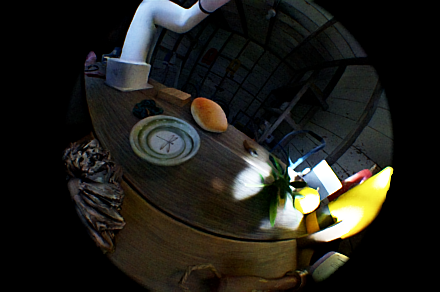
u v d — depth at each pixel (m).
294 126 0.657
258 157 0.246
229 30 1.255
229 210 0.090
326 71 0.592
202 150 0.144
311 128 0.702
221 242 0.057
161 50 0.805
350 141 0.250
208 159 0.137
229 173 0.139
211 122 0.164
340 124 0.377
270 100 2.222
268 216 0.107
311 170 0.195
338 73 0.355
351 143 0.251
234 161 0.171
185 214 0.064
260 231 0.082
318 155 0.514
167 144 0.101
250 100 2.351
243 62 1.815
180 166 0.100
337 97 0.428
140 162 0.069
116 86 0.092
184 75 1.972
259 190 0.145
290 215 0.129
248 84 2.124
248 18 0.630
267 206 0.123
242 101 2.412
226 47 1.633
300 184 0.098
